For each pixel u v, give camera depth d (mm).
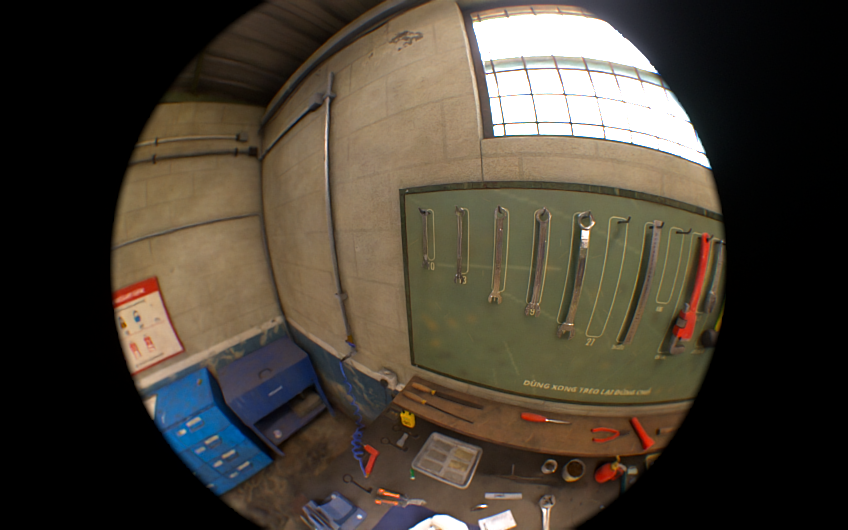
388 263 678
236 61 450
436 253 556
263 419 1070
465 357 597
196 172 692
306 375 1234
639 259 271
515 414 515
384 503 348
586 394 393
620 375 324
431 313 621
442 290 578
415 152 518
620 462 237
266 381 930
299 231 968
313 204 837
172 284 636
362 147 608
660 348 241
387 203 615
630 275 292
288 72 792
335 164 697
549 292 418
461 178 476
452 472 490
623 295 309
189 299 759
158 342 469
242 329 1150
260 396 870
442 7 278
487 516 273
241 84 692
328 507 270
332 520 212
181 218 666
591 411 395
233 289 1093
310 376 1267
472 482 435
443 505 349
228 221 1012
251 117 928
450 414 558
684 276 187
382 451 604
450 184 479
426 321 640
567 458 407
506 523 222
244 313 1176
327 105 605
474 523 253
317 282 984
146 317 409
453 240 520
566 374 425
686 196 152
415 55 405
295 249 1046
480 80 400
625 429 262
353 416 1434
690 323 152
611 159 265
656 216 222
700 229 132
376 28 368
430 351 668
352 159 645
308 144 768
